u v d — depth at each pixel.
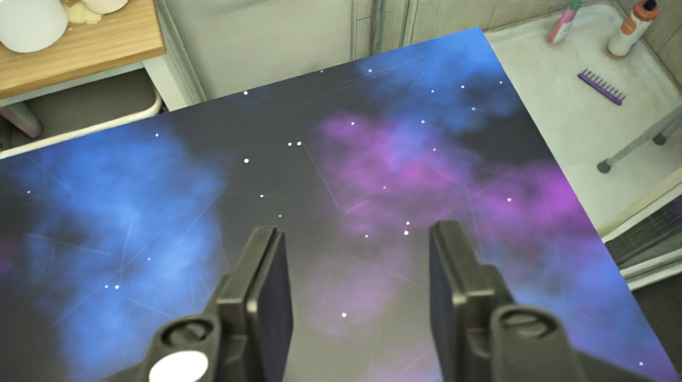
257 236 0.123
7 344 0.552
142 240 0.599
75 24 0.784
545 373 0.072
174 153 0.646
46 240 0.601
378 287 0.571
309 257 0.587
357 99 0.675
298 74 1.545
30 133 1.104
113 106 1.156
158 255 0.591
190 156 0.644
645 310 1.394
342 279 0.575
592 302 0.560
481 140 0.646
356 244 0.592
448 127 0.655
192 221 0.607
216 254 0.590
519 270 0.576
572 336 0.545
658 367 0.530
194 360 0.081
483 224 0.600
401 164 0.634
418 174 0.628
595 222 1.407
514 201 0.611
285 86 0.686
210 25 1.258
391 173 0.629
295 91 0.682
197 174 0.633
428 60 0.700
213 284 0.575
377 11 1.352
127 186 0.628
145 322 0.559
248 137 0.654
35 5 0.711
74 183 0.631
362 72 0.693
